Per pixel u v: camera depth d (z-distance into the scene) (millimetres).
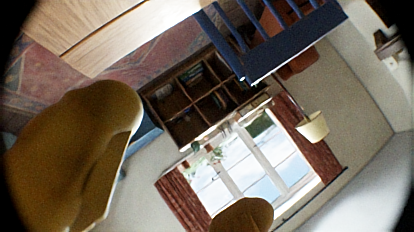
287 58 464
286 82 2470
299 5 1760
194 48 1902
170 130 2126
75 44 206
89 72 259
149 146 2320
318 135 1931
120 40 247
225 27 1922
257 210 83
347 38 2276
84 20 185
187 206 2149
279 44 470
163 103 2368
